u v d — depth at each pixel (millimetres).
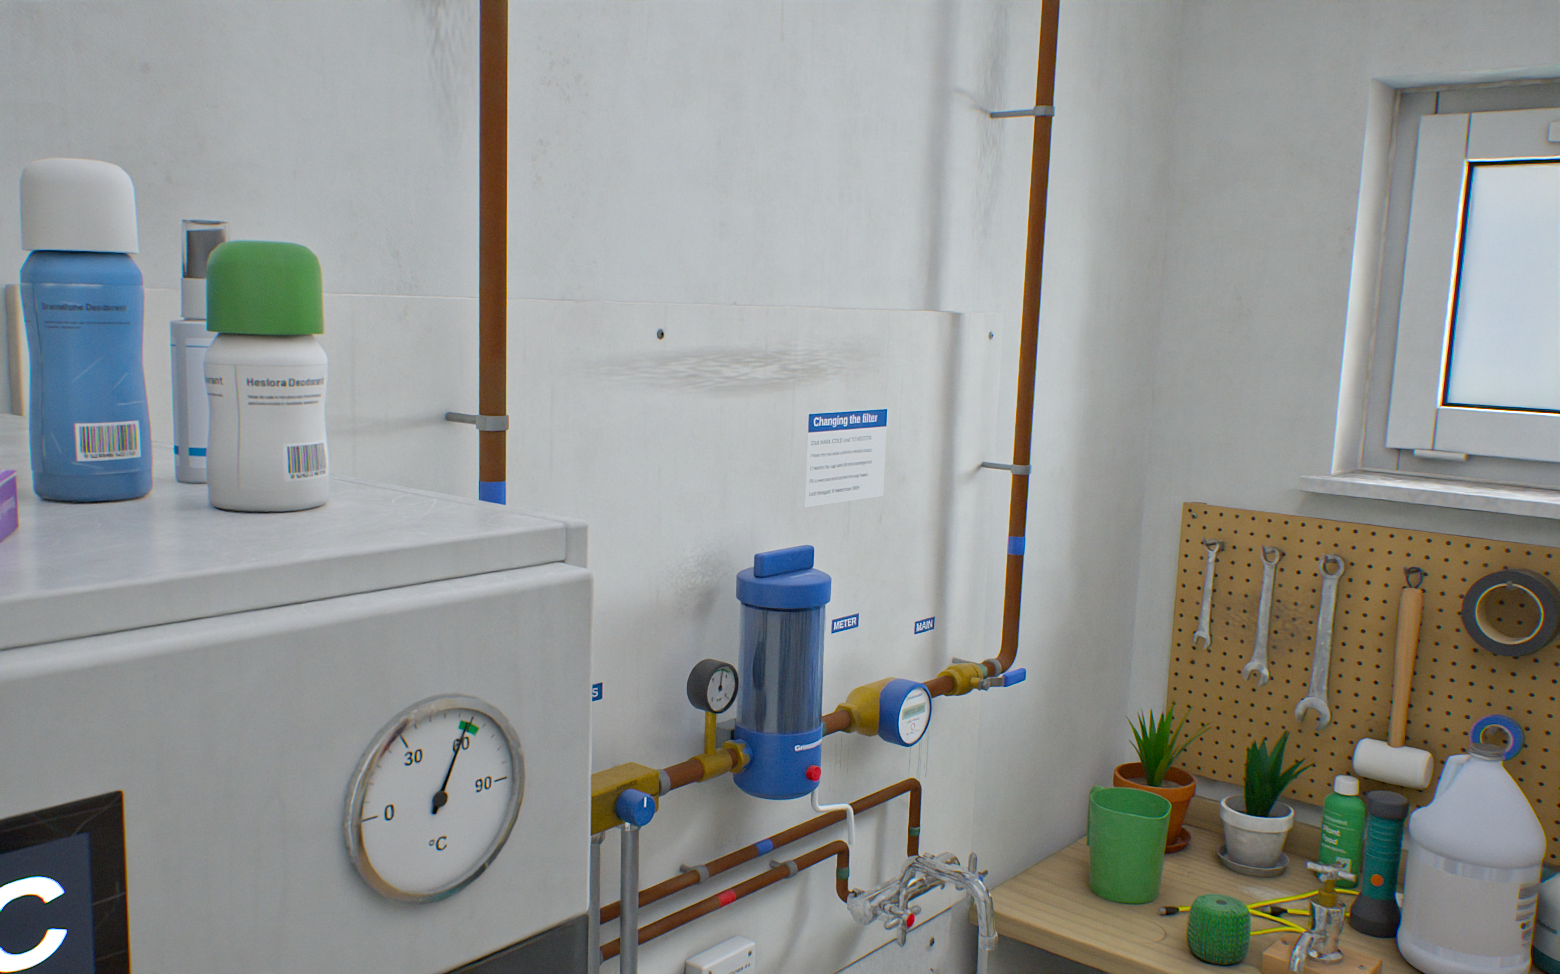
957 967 1986
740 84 1405
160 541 454
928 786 1826
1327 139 2019
